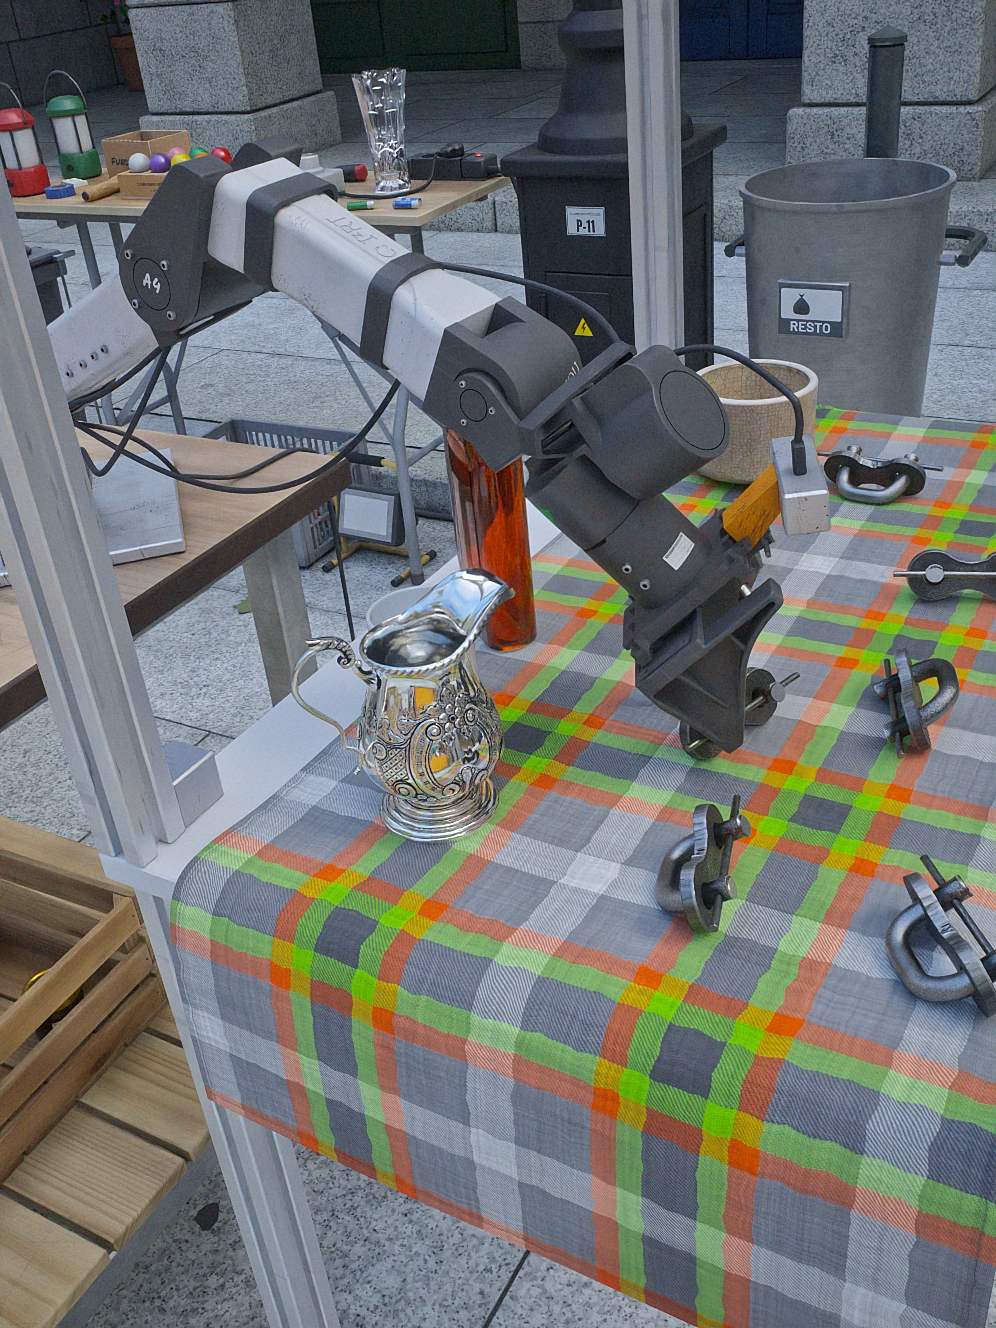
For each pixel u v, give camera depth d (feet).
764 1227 2.020
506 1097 2.212
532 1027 2.157
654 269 4.300
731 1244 2.077
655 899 2.336
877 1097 1.927
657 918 2.318
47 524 2.204
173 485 3.757
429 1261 4.674
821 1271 2.000
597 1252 2.284
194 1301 4.625
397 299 2.449
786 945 2.234
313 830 2.625
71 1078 4.317
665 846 2.489
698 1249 2.127
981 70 14.460
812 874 2.383
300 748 2.899
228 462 3.985
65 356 3.147
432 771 2.441
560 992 2.166
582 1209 2.245
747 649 2.452
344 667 2.390
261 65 19.396
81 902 4.618
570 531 2.485
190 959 2.539
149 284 2.736
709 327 7.876
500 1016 2.184
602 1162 2.155
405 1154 2.450
